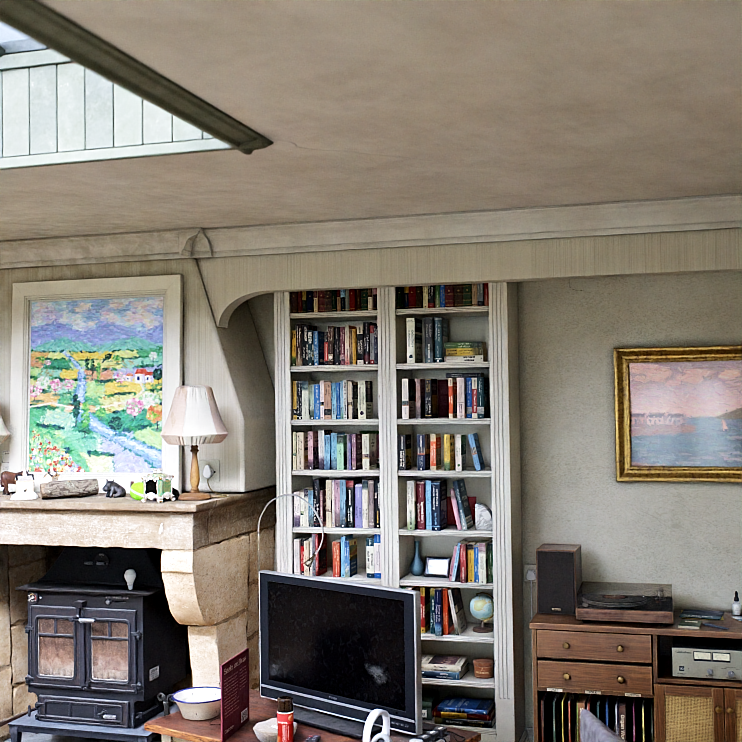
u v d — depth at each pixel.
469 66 2.742
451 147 3.630
